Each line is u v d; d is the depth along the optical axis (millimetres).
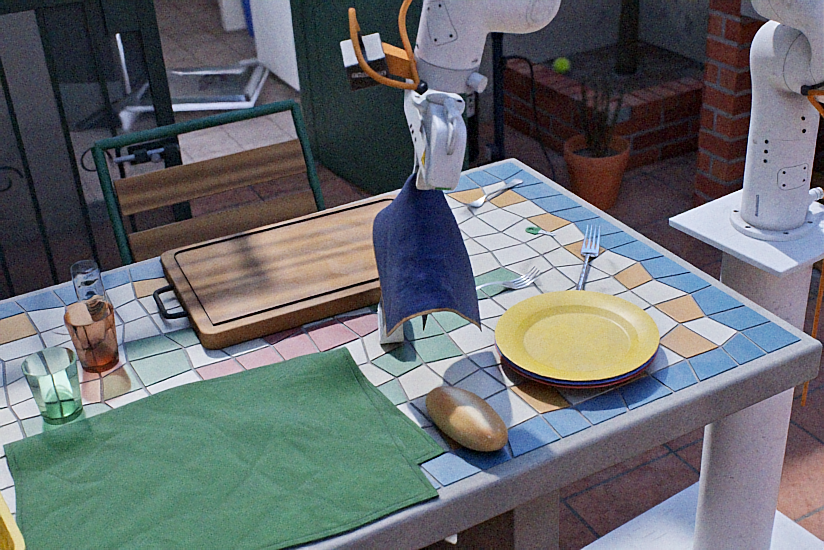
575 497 2222
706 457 1817
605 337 1389
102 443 1270
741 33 2838
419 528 1154
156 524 1144
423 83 1153
